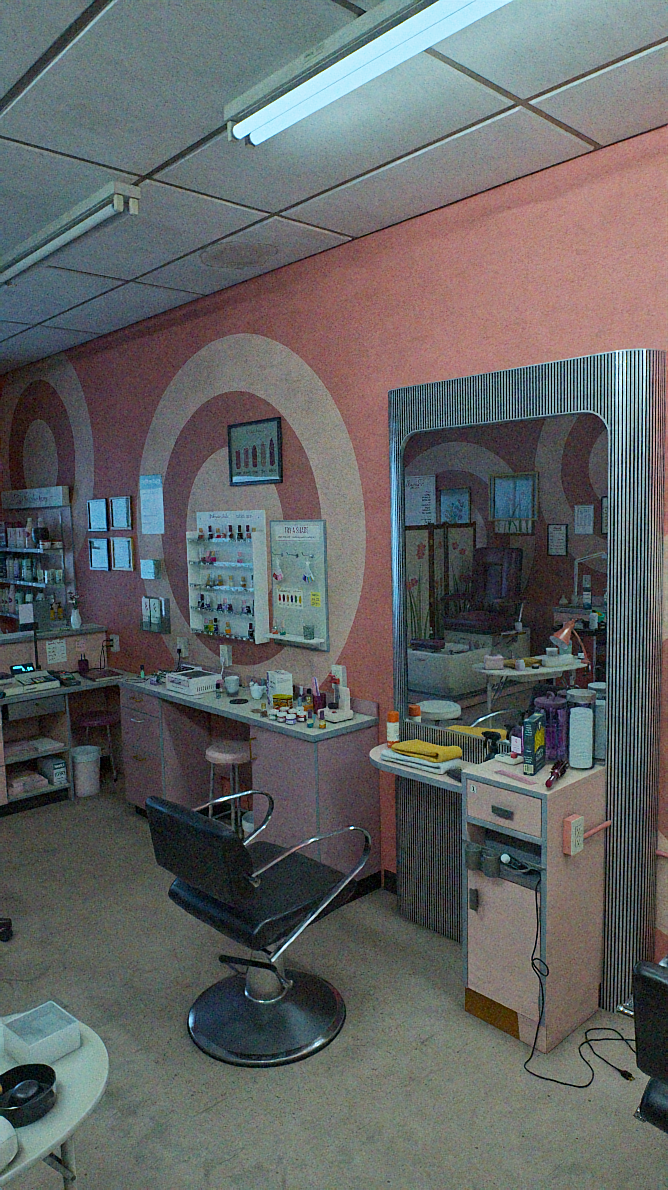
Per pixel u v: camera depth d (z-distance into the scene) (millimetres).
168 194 3094
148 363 5105
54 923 3661
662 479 2721
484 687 3214
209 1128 2400
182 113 2459
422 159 2840
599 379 2722
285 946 2610
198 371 4707
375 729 3845
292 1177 2210
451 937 3447
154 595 5304
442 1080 2582
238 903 2527
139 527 5369
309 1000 2922
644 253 2713
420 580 3412
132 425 5319
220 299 4488
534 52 2167
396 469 3442
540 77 2300
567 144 2742
